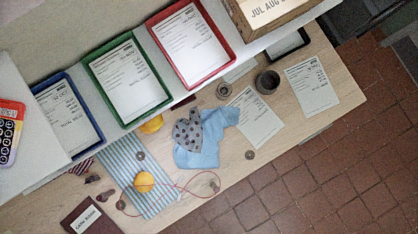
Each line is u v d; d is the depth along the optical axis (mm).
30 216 1720
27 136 992
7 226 1715
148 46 1380
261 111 1773
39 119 995
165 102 1364
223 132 1764
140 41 1381
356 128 2527
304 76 1789
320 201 2487
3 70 1003
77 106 1338
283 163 2499
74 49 1258
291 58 1795
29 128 993
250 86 1780
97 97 1363
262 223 2471
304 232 2471
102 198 1483
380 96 2544
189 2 1391
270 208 2477
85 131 1333
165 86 1335
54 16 1001
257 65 1789
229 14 1384
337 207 2487
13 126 974
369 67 2557
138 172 1739
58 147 991
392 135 2527
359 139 2521
